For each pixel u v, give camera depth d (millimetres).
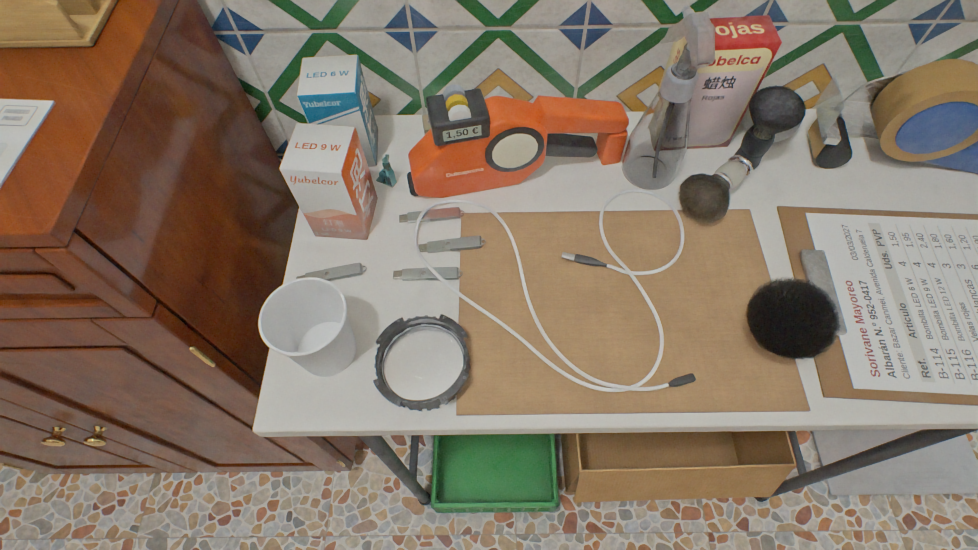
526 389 521
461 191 636
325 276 583
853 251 594
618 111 602
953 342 540
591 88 691
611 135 619
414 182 606
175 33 530
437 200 640
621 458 1224
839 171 655
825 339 466
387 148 681
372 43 631
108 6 494
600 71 668
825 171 655
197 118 568
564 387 521
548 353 539
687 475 1004
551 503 1089
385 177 639
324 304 528
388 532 1158
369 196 607
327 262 599
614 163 662
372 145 644
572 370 530
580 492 1048
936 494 1183
